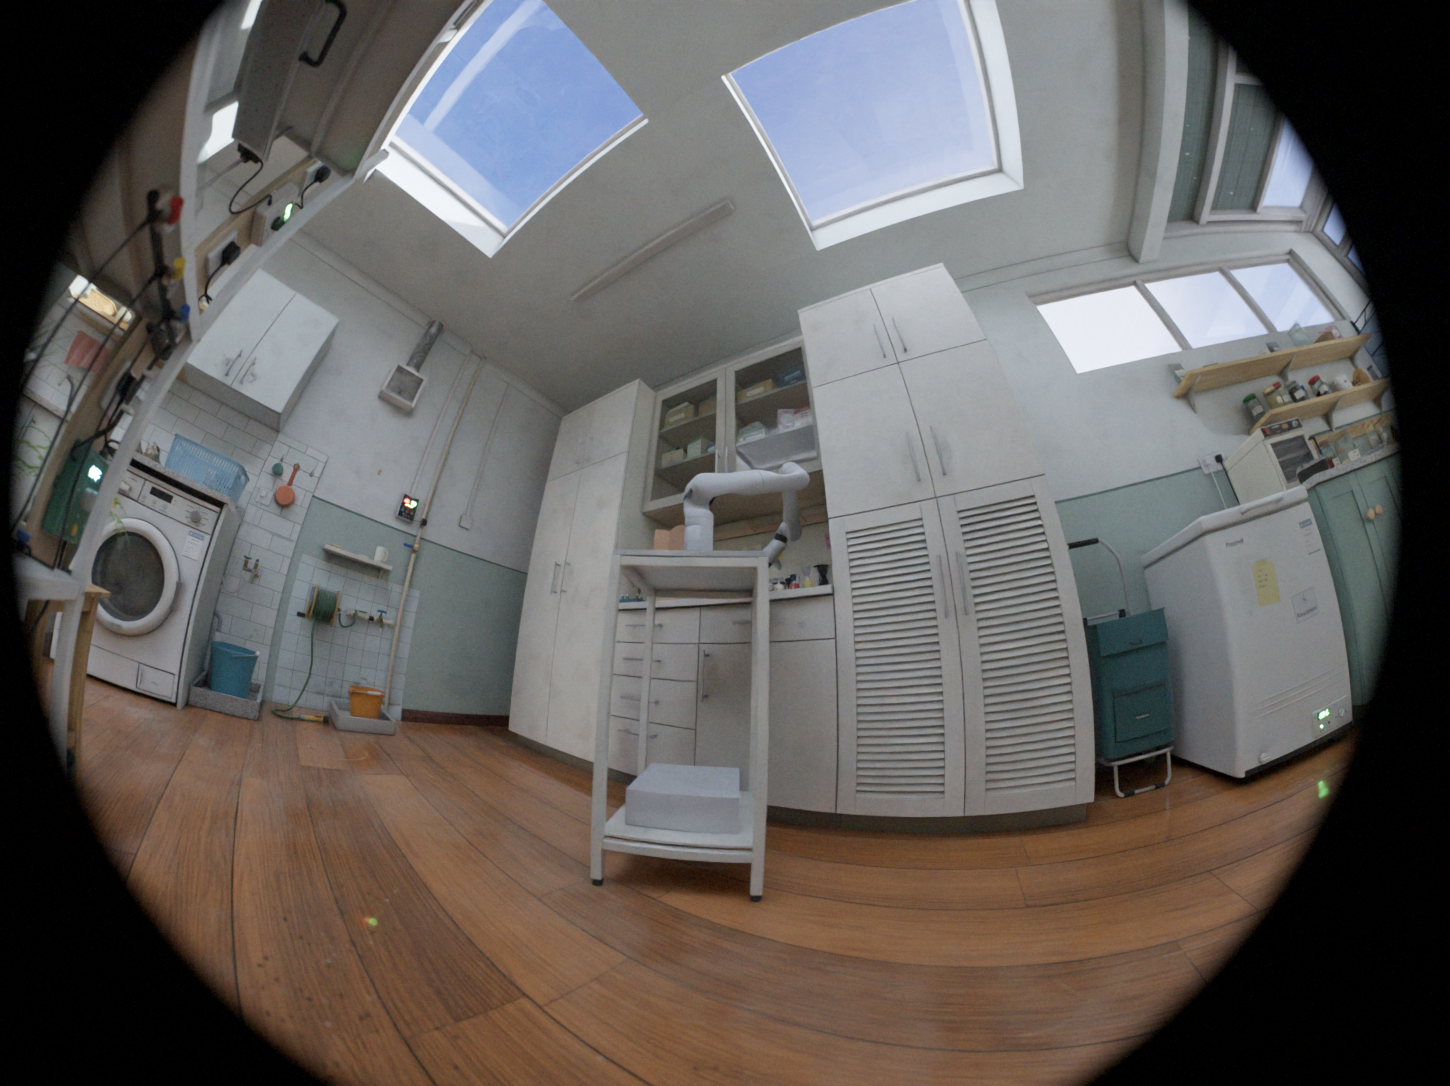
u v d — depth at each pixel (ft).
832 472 4.721
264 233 1.177
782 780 3.589
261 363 3.778
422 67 2.605
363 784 2.614
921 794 2.824
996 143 4.114
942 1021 0.602
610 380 10.050
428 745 4.715
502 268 6.619
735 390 7.567
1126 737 2.215
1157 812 1.404
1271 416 1.947
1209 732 1.518
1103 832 1.590
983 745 2.698
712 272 6.963
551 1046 0.576
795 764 3.599
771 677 4.160
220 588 3.348
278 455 4.567
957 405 4.067
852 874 2.234
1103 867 1.188
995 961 0.862
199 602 2.358
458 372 8.393
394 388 6.671
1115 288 4.652
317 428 5.312
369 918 0.959
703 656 4.582
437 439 7.730
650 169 4.997
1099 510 3.959
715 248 6.450
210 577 2.699
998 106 3.389
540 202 6.043
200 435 3.220
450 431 8.053
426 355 7.397
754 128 4.476
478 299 7.279
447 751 4.703
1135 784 2.050
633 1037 0.710
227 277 3.358
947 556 3.690
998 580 3.215
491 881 1.812
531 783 4.214
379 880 1.332
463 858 2.005
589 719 5.314
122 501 1.493
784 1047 0.654
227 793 1.192
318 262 5.112
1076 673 2.443
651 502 7.150
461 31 2.340
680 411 8.059
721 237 6.224
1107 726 2.408
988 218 4.962
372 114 1.165
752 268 6.830
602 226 5.975
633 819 2.505
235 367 3.361
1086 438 4.336
